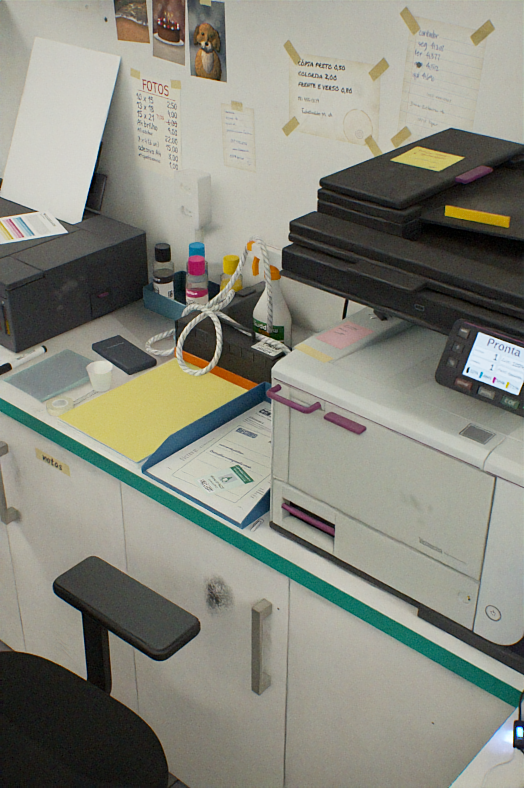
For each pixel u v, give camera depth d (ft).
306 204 6.595
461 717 4.595
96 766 5.088
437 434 4.136
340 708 5.186
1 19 7.942
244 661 5.612
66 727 5.282
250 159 6.764
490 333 3.739
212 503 5.272
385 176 4.423
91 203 7.505
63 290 6.773
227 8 6.398
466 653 4.407
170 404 6.051
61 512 6.343
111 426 5.836
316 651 5.132
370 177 4.409
